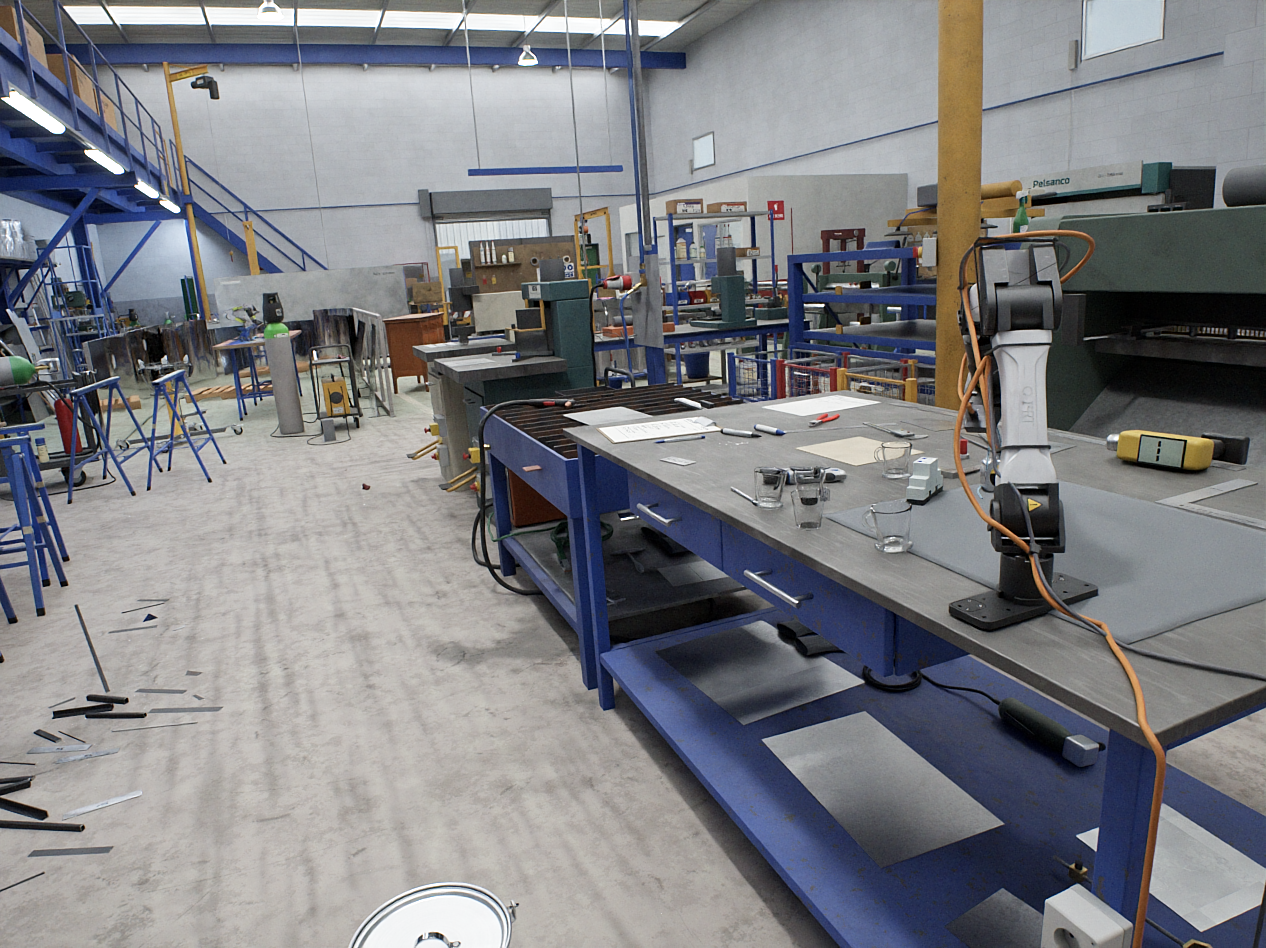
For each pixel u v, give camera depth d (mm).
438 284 14432
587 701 2664
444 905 1578
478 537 4421
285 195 19640
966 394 1087
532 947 1688
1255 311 3294
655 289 4017
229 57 16602
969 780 1811
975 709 2090
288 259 19955
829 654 2440
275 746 2507
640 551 3393
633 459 1987
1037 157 11322
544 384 4406
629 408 3367
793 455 1918
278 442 7604
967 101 3552
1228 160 5216
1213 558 1137
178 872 1965
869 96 14322
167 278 19039
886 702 2156
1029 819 1669
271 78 19009
